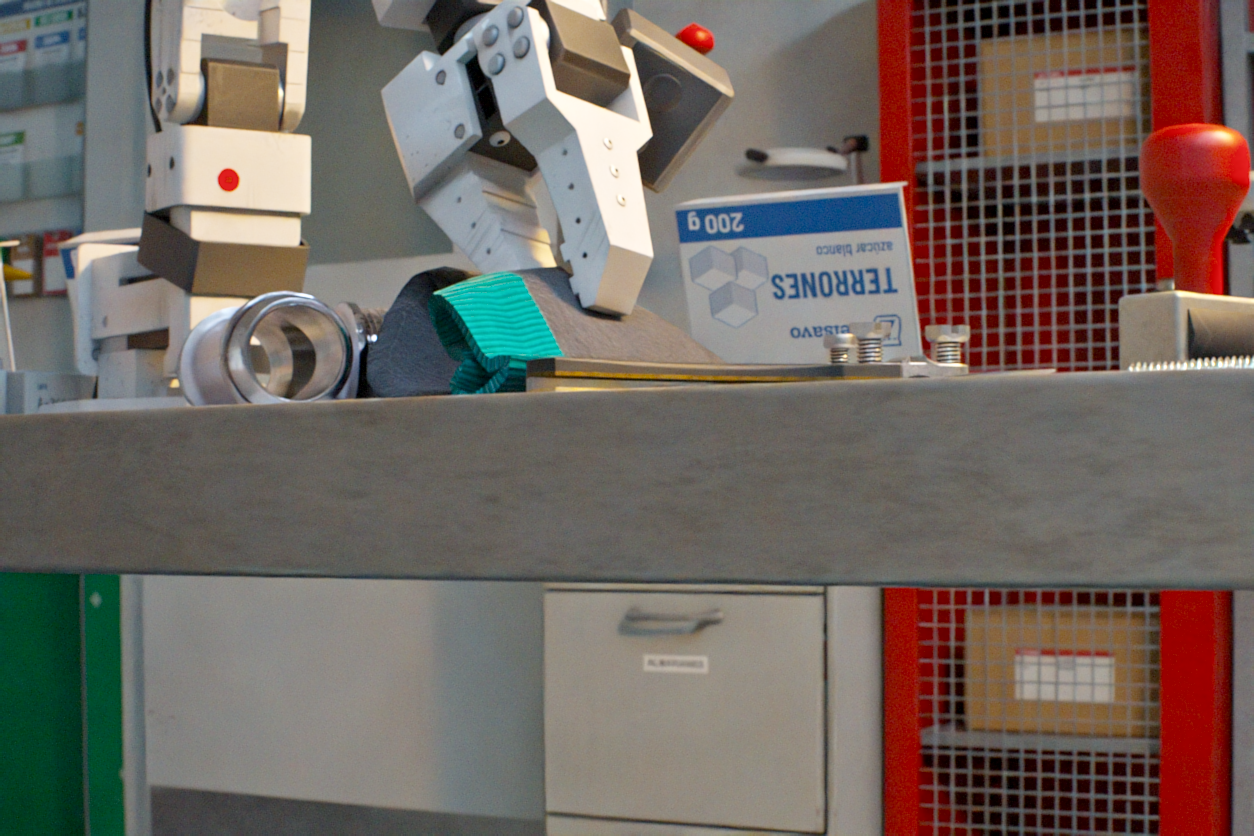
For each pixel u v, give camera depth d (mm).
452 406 462
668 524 436
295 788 3821
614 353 576
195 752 3941
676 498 435
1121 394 389
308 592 3806
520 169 635
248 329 585
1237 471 378
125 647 4104
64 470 521
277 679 3842
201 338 644
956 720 3171
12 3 4480
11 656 4476
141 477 508
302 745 3813
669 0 3682
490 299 569
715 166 3636
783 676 2891
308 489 482
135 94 4104
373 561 473
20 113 4461
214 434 496
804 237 1025
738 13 3615
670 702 2977
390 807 3715
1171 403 384
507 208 617
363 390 625
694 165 3656
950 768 3150
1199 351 595
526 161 631
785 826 2888
